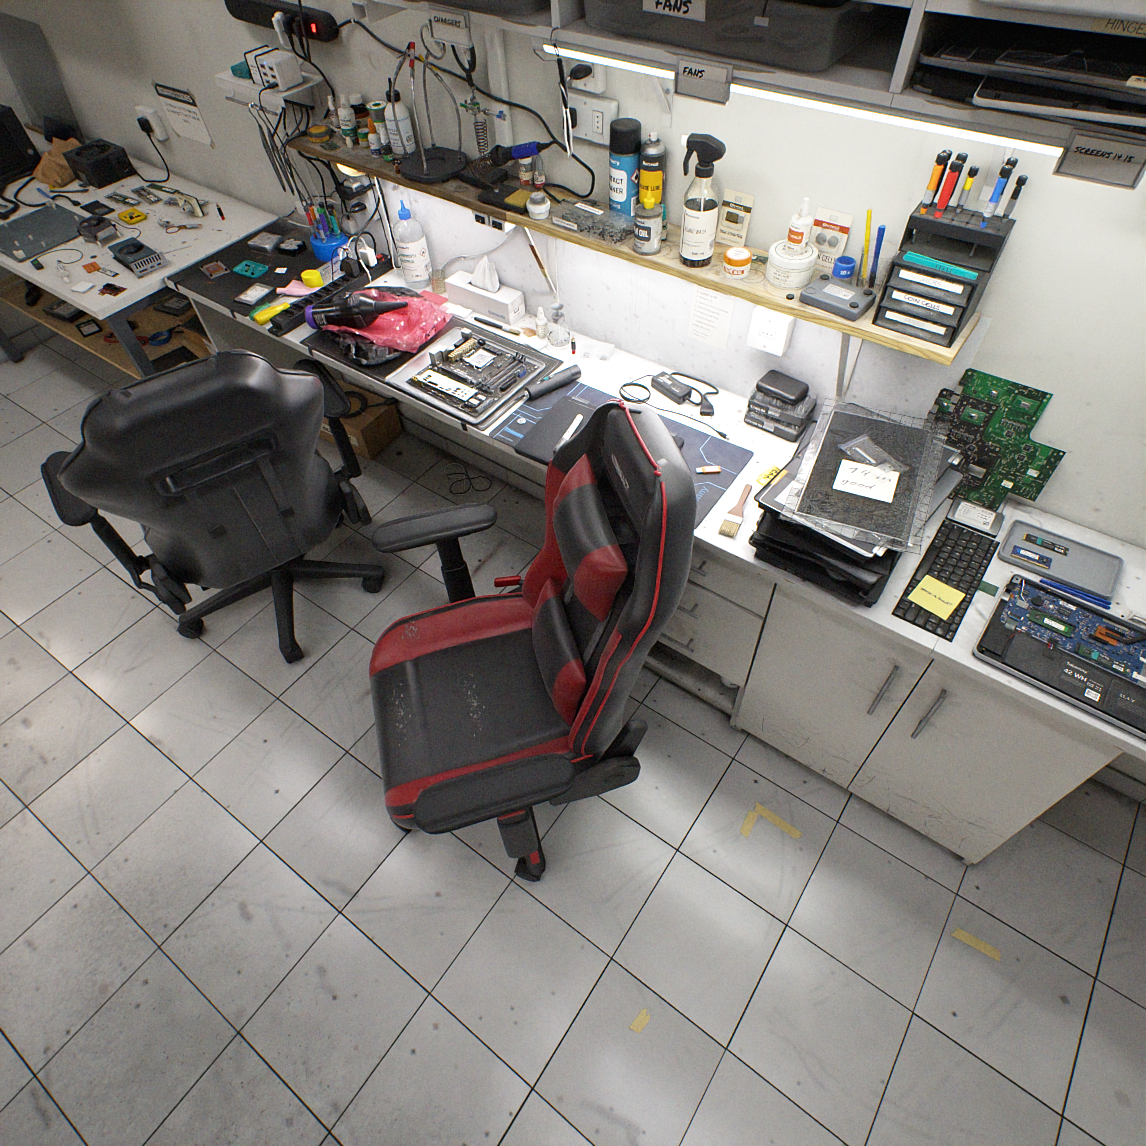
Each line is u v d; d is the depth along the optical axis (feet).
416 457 9.150
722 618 5.476
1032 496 4.780
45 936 5.819
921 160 4.028
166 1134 5.016
